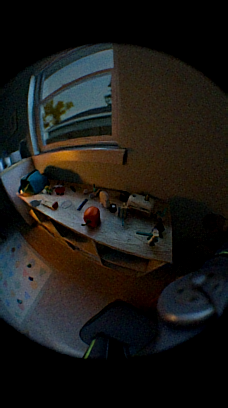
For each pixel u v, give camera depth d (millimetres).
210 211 412
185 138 291
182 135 290
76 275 676
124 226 410
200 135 238
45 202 552
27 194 645
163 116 276
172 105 217
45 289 497
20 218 1187
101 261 633
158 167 445
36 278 556
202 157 295
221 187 299
